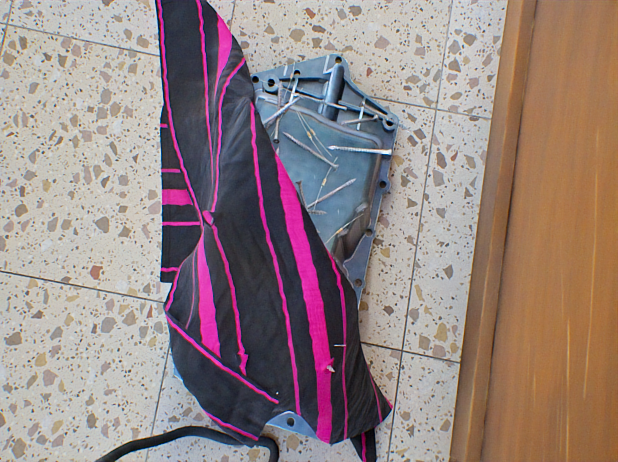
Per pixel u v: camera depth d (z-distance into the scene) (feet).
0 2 3.265
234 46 3.167
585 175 1.997
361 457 2.890
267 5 3.260
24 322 3.032
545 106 2.528
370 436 2.922
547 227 2.266
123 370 2.997
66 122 3.174
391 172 3.130
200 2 3.229
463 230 3.086
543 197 2.364
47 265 3.071
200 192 3.070
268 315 2.605
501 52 3.185
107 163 3.143
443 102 3.180
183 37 3.230
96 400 2.978
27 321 3.033
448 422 2.956
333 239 2.686
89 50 3.228
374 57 3.217
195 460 2.937
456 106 3.177
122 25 3.247
